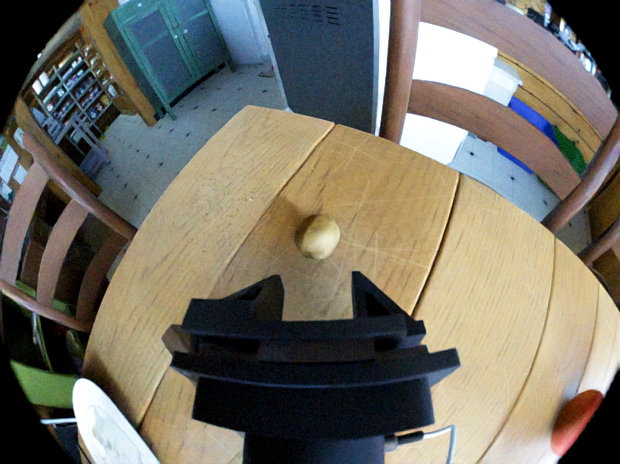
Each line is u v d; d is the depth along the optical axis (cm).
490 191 17.8
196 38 129.1
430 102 22.4
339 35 42.9
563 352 9.3
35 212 50.8
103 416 11.0
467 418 10.3
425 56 37.4
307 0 39.3
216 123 151.4
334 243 15.7
